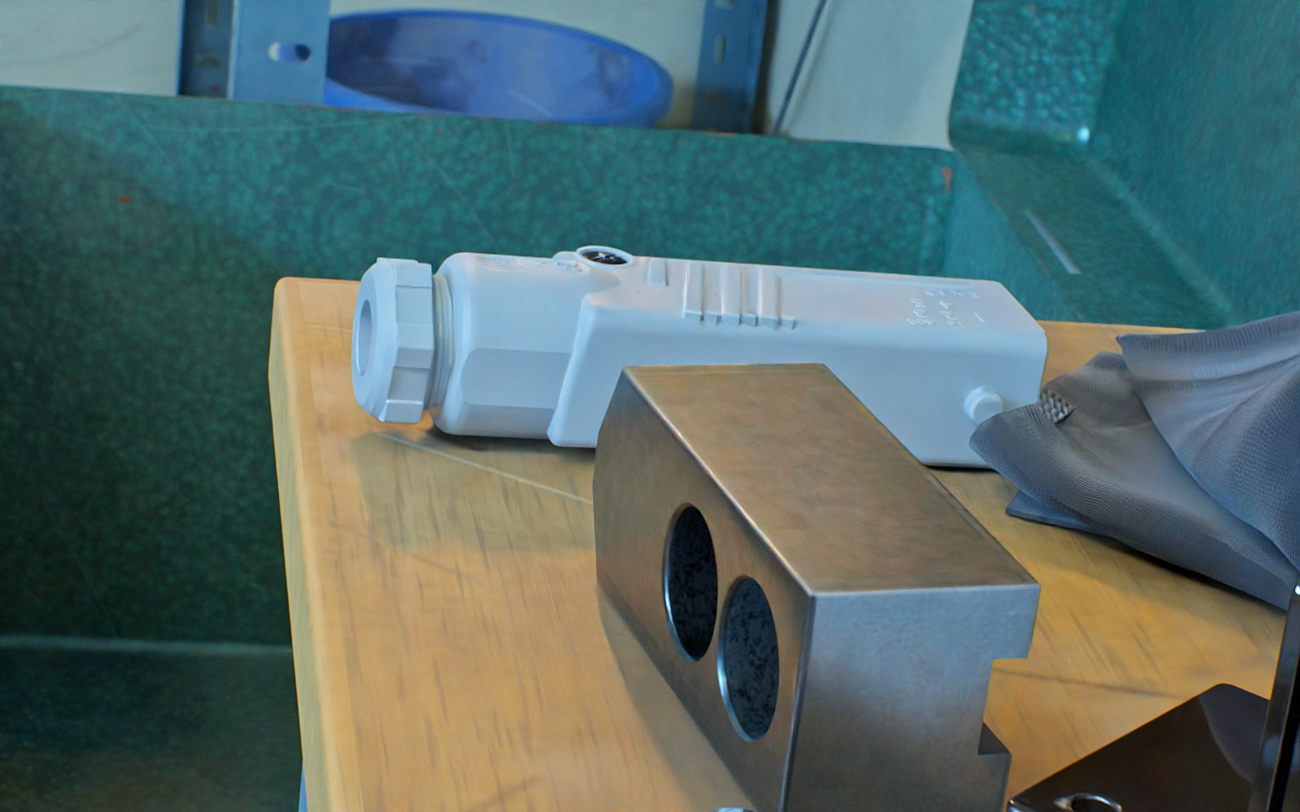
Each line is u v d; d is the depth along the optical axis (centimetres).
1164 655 41.6
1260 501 42.9
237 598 137.6
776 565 35.7
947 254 134.9
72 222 130.2
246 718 133.2
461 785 36.3
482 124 131.2
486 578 41.4
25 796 125.3
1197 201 122.4
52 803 125.0
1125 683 40.7
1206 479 44.6
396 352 43.8
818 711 35.4
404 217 132.2
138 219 130.6
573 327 44.4
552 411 44.6
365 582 40.9
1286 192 113.9
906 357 45.5
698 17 253.3
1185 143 124.4
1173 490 45.5
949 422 46.0
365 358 45.3
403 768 36.5
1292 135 114.0
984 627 35.7
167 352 133.0
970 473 46.6
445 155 131.4
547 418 44.7
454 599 40.7
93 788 126.4
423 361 43.9
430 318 44.0
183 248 131.3
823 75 232.9
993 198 127.0
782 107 239.4
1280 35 116.2
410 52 240.8
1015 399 46.1
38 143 128.8
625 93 236.8
